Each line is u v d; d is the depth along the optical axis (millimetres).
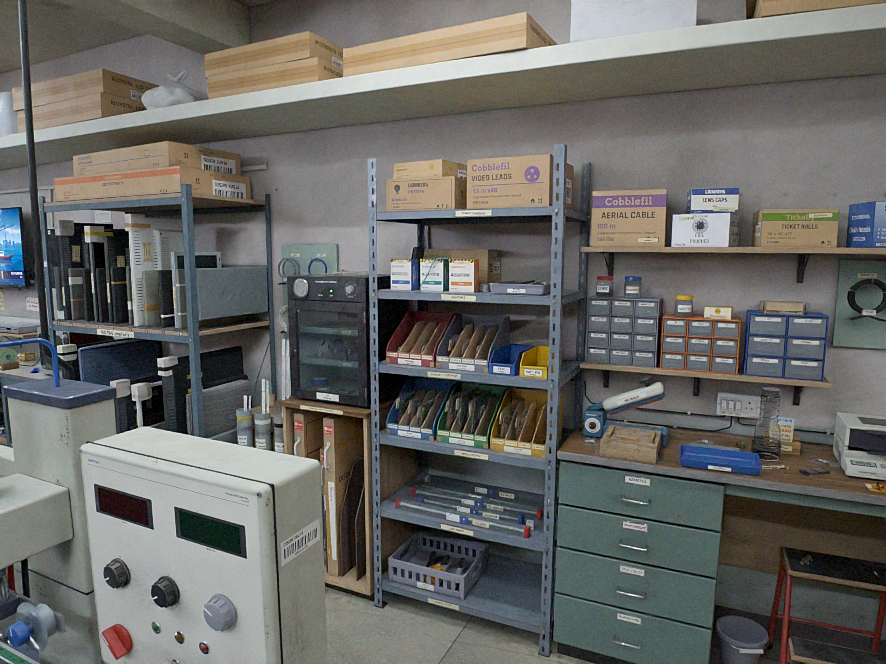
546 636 2252
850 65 1889
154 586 728
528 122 2524
